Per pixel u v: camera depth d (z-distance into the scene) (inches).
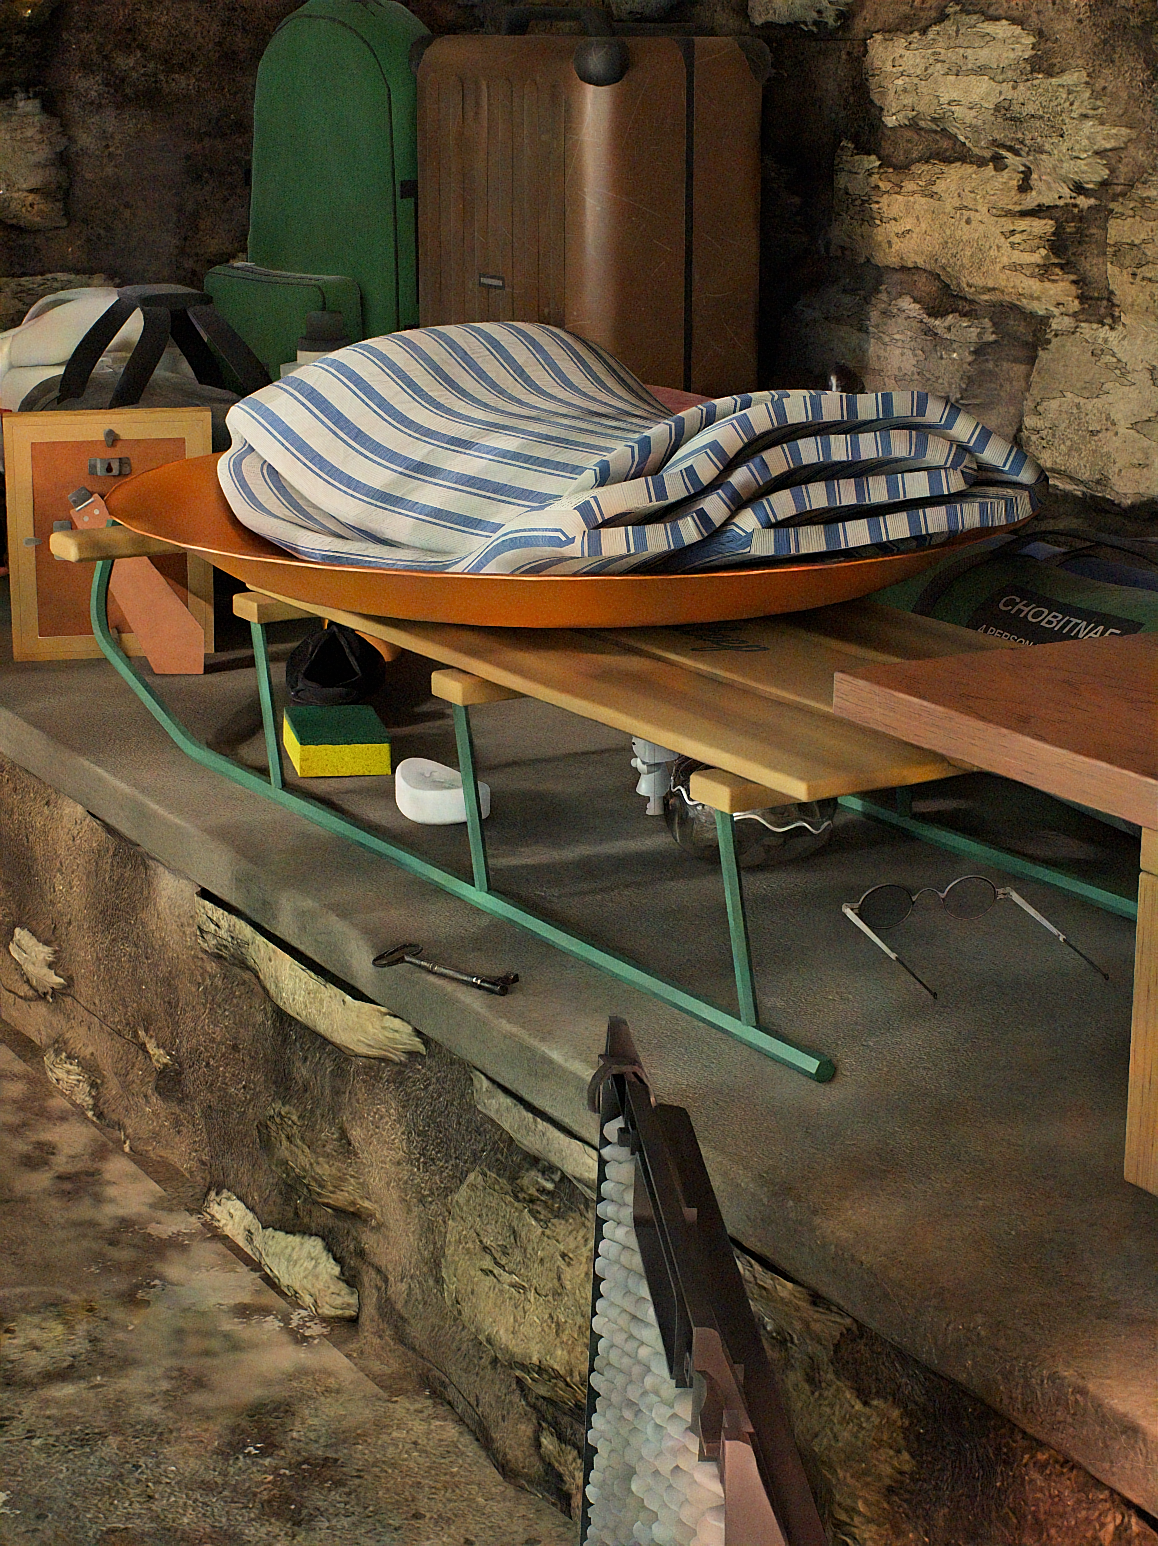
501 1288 67.74
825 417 70.52
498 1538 66.11
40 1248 81.46
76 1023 93.40
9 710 94.59
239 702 95.70
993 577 85.81
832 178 121.72
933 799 84.19
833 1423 56.30
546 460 77.58
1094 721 48.56
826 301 122.70
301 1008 75.41
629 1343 48.37
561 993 67.66
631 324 112.72
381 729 87.15
